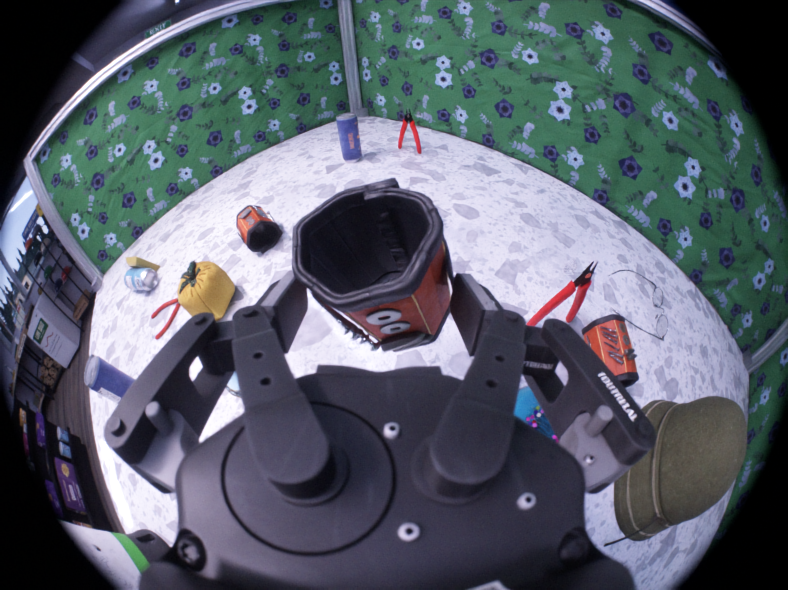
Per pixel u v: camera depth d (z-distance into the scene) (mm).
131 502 134
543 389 76
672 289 332
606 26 148
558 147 500
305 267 106
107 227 421
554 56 318
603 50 211
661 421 166
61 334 820
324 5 451
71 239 277
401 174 555
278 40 483
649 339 279
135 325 342
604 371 55
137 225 528
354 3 475
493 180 535
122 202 436
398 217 123
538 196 499
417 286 93
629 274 361
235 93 540
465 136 694
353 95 823
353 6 490
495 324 77
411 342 133
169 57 258
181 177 588
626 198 425
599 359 60
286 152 717
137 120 324
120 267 471
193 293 287
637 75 191
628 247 405
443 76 577
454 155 617
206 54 352
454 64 523
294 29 483
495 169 570
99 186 322
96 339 318
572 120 416
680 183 268
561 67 331
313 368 298
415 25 467
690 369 227
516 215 455
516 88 459
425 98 685
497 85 492
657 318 299
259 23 383
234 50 411
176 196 609
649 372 248
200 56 342
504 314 80
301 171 607
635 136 308
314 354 309
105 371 166
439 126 733
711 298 289
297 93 703
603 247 403
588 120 382
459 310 113
